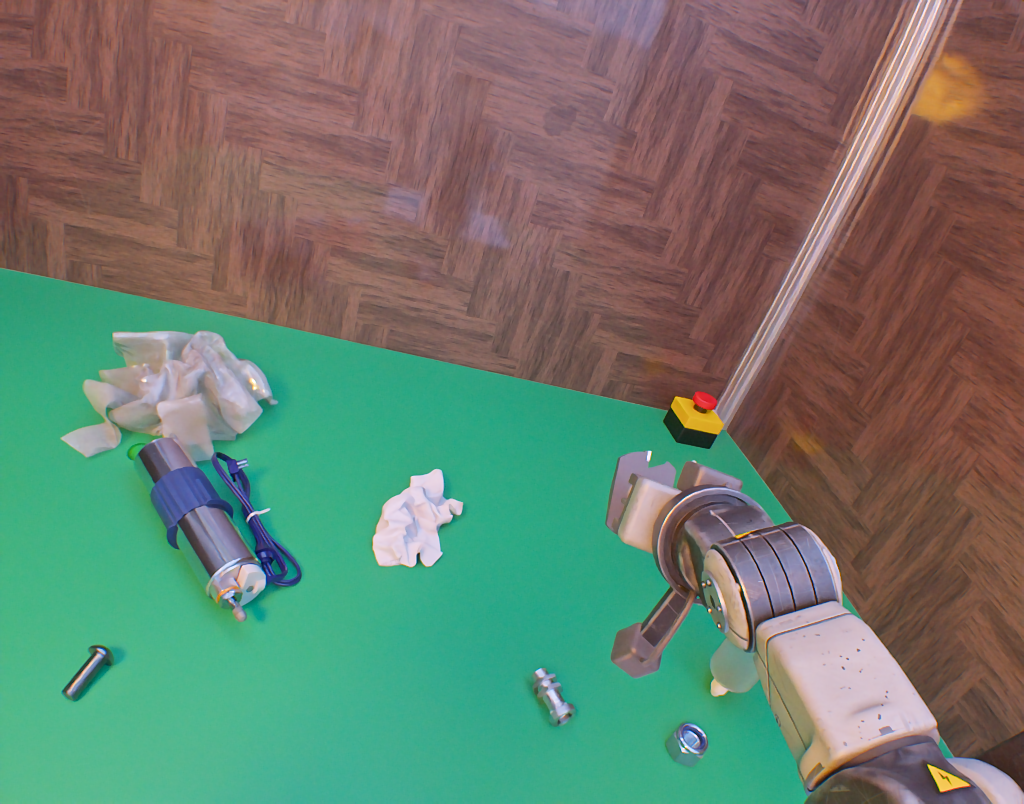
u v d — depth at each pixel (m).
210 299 0.887
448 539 0.637
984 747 0.540
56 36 0.667
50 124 0.723
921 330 0.731
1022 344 0.594
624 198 0.881
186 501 0.496
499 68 0.768
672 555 0.283
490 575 0.611
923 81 0.774
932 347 0.711
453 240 0.885
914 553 0.683
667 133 0.837
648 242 0.922
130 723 0.380
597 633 0.588
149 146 0.760
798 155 0.873
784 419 0.959
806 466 0.891
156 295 0.872
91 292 0.834
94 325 0.766
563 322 0.979
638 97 0.806
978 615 0.587
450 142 0.811
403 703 0.463
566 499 0.765
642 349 1.024
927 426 0.700
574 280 0.942
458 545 0.634
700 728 0.499
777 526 0.220
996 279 0.636
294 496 0.620
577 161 0.845
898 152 0.808
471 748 0.448
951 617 0.617
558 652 0.554
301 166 0.803
